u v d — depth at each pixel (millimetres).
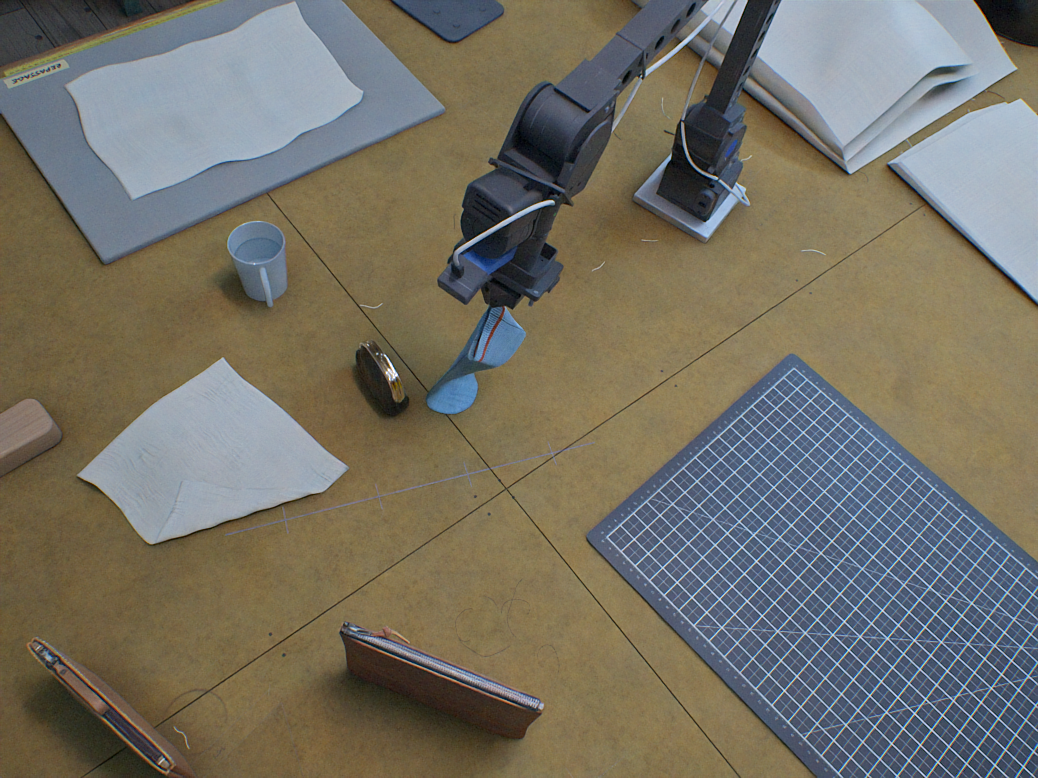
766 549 1156
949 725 1067
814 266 1419
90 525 1069
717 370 1294
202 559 1065
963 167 1519
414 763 979
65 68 1426
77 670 878
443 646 1047
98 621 1015
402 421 1191
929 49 1541
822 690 1071
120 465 1111
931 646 1115
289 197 1363
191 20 1518
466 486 1154
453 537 1116
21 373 1160
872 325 1372
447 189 1409
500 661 1046
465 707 940
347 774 965
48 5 2676
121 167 1336
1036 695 1099
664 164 1471
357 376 1217
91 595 1028
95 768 942
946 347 1367
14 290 1222
